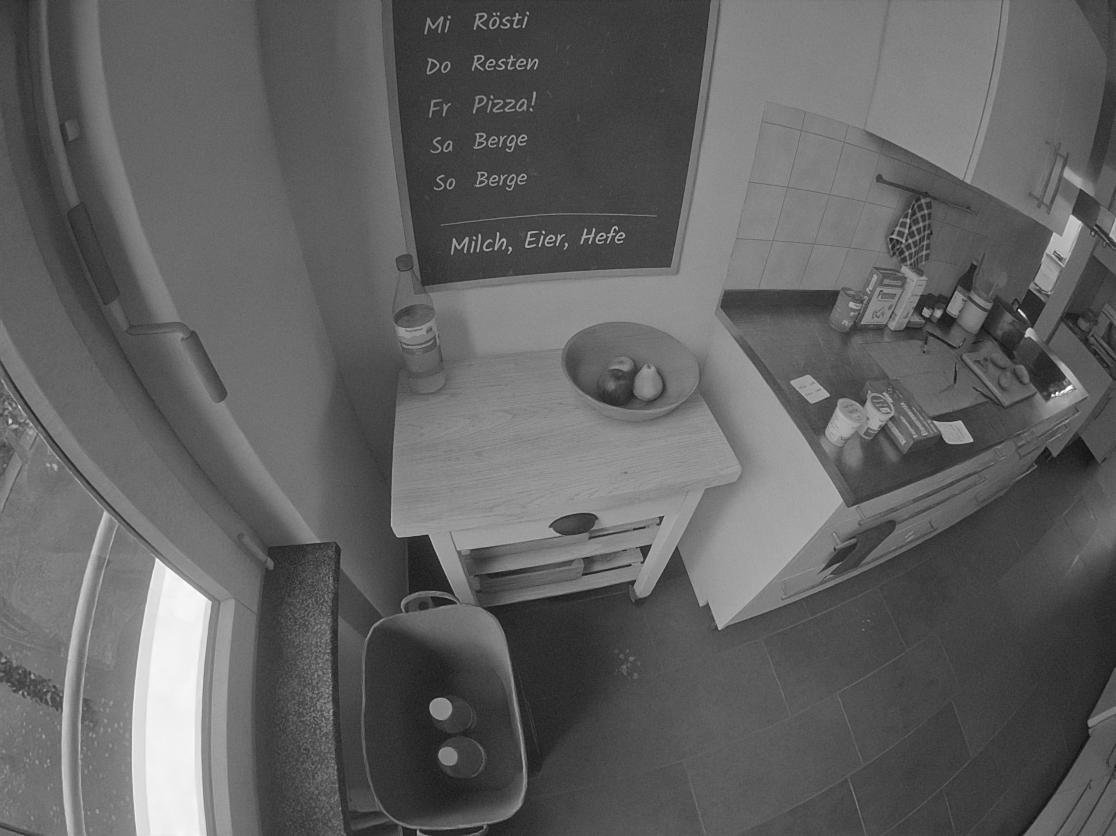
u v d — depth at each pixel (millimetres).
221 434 522
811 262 1076
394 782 593
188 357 388
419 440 884
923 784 858
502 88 657
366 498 1135
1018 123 439
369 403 1136
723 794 992
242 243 539
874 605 1410
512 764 820
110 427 338
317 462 816
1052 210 613
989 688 1045
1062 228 664
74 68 138
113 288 301
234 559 582
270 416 627
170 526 433
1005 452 1014
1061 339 1706
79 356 285
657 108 730
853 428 754
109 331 351
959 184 914
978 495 1307
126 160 247
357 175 721
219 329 480
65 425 261
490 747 846
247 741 446
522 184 805
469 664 966
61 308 250
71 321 269
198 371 401
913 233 1020
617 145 778
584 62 644
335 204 749
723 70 687
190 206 387
